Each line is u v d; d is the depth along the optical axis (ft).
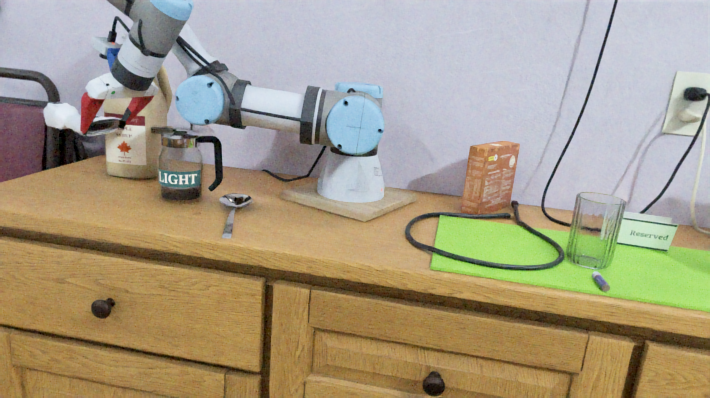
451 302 2.504
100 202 2.959
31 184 3.173
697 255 2.877
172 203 3.045
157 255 2.747
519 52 3.426
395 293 2.547
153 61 2.757
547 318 2.434
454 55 3.506
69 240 2.826
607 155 3.485
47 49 4.055
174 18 2.622
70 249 2.774
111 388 2.983
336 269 2.465
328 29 3.618
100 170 3.596
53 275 2.819
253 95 2.764
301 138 2.797
